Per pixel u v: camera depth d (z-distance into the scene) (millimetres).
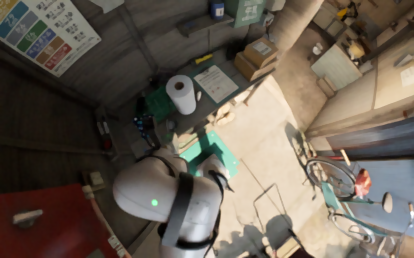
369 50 1005
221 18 495
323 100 1508
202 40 689
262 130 1379
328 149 1062
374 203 387
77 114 403
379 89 512
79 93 415
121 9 276
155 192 116
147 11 349
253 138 1354
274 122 1406
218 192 149
